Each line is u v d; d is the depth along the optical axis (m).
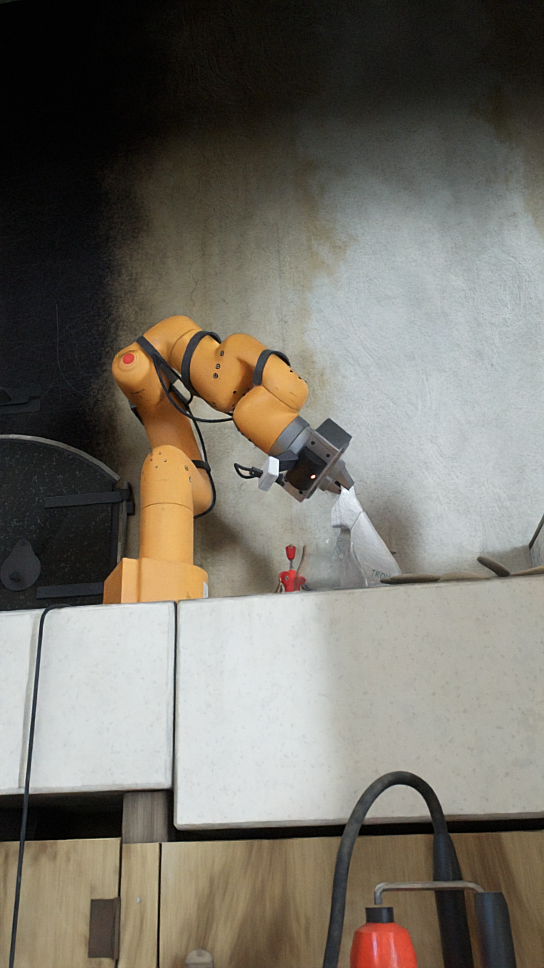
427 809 0.857
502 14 1.858
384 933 0.697
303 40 1.918
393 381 1.495
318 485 1.209
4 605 1.405
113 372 1.283
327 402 1.497
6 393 1.565
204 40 1.968
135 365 1.267
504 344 1.495
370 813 0.863
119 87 1.942
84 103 1.936
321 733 0.905
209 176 1.777
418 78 1.812
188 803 0.894
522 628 0.921
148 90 1.922
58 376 1.606
